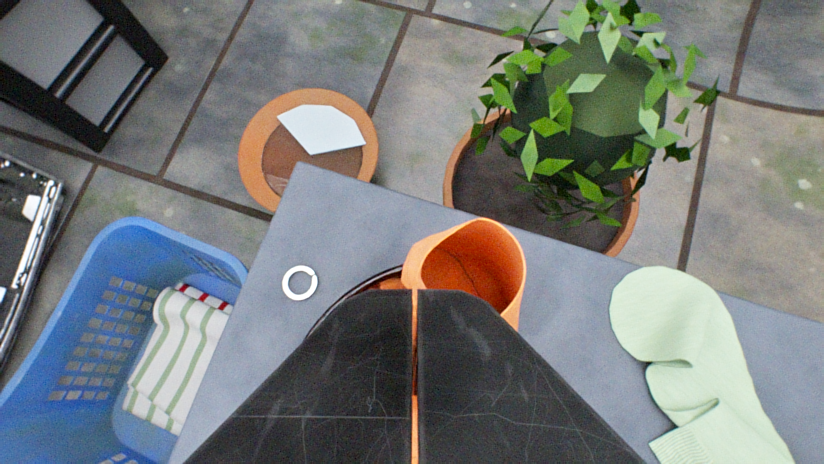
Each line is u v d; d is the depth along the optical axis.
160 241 1.028
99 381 1.151
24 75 1.053
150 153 1.308
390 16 1.376
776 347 0.367
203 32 1.405
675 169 1.202
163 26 1.423
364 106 1.305
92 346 1.018
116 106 1.333
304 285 0.404
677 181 1.194
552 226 0.903
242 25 1.402
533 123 0.555
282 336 0.394
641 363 0.371
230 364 0.390
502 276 0.265
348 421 0.067
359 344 0.084
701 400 0.358
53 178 1.221
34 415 0.942
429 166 1.247
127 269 1.048
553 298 0.388
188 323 1.124
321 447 0.063
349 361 0.080
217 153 1.295
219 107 1.333
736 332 0.372
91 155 1.323
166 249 1.071
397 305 0.097
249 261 1.208
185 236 0.947
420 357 0.081
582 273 0.392
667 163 1.208
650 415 0.360
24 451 0.929
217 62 1.375
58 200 1.271
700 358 0.366
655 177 1.200
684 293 0.376
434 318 0.092
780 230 1.145
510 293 0.258
